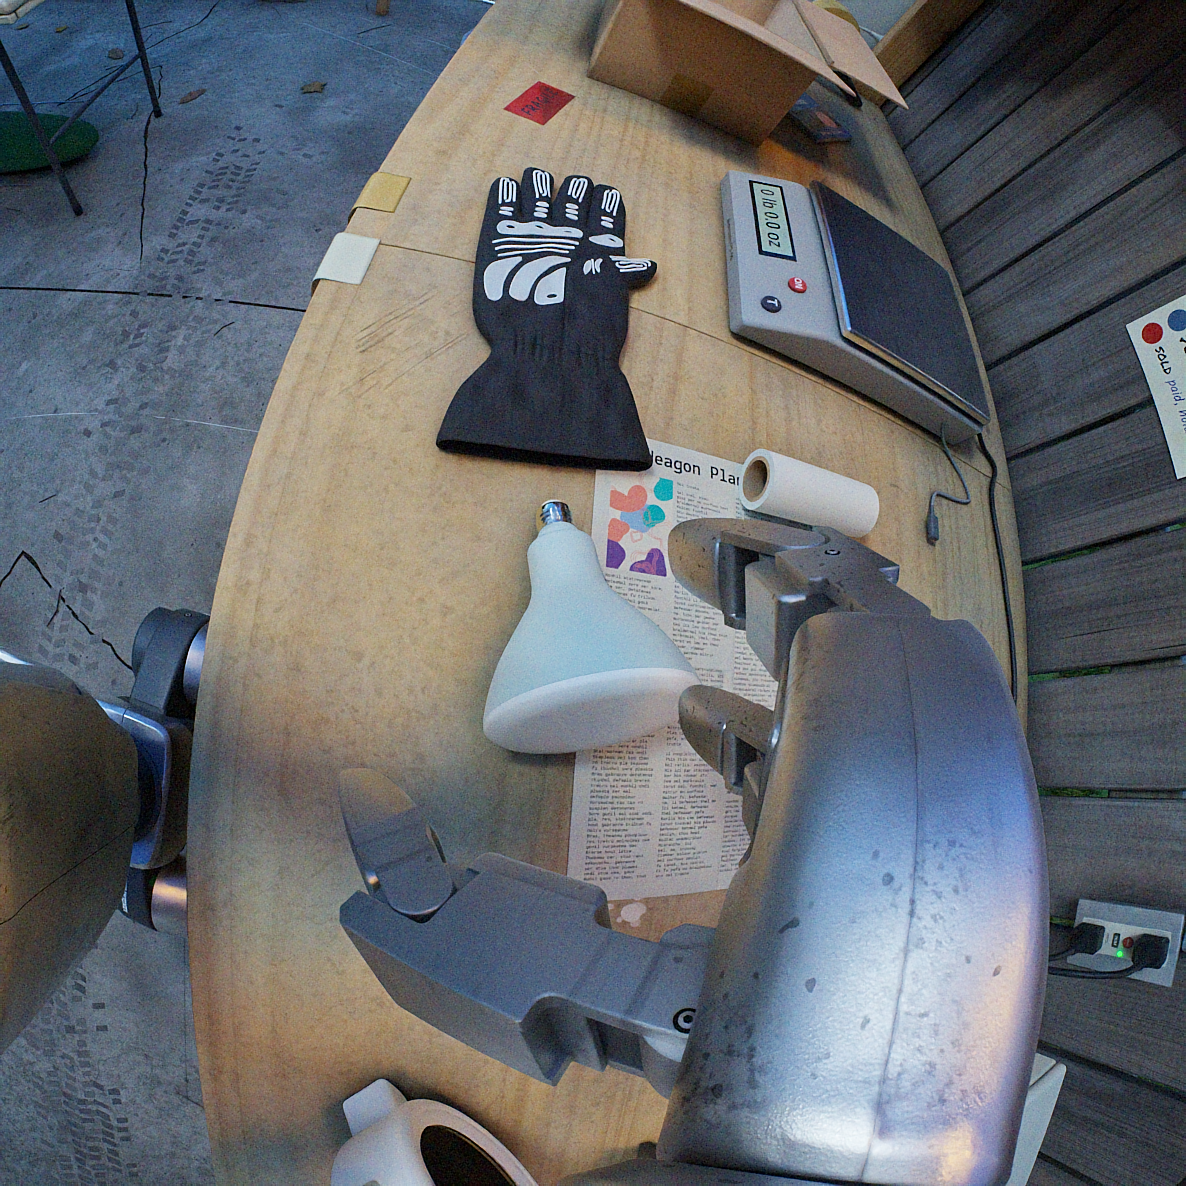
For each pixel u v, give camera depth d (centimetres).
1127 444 39.6
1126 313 37.9
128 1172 59.0
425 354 32.6
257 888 23.9
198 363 107.0
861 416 45.6
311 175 124.7
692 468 37.5
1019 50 42.9
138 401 100.3
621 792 31.8
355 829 9.0
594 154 41.6
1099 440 43.1
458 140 36.9
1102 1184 19.7
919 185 69.5
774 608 10.6
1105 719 39.6
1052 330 48.9
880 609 8.3
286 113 125.0
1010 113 48.5
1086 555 44.7
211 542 103.3
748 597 12.3
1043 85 41.4
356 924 6.9
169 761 34.0
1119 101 31.9
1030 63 41.9
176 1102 71.1
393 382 31.6
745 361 41.6
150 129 106.8
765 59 39.0
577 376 34.2
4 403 85.1
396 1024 24.6
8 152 77.3
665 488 36.5
